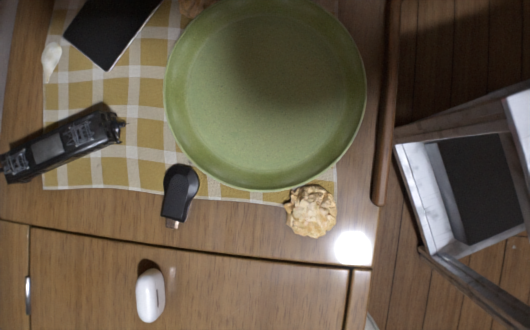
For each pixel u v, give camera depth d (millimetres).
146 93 447
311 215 413
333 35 418
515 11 1143
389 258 1186
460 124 600
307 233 426
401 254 1183
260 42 432
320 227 414
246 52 433
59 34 452
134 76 447
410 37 1167
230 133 436
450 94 1164
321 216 412
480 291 733
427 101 1169
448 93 1164
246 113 435
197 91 437
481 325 1172
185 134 428
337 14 431
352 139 405
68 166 454
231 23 432
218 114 436
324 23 416
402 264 1184
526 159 429
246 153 436
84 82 451
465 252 1035
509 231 1015
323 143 430
